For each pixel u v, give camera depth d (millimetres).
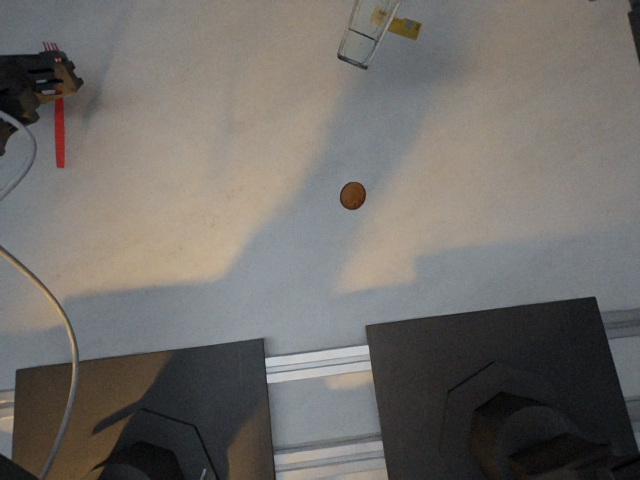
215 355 555
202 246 638
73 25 731
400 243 644
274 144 681
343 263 635
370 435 564
